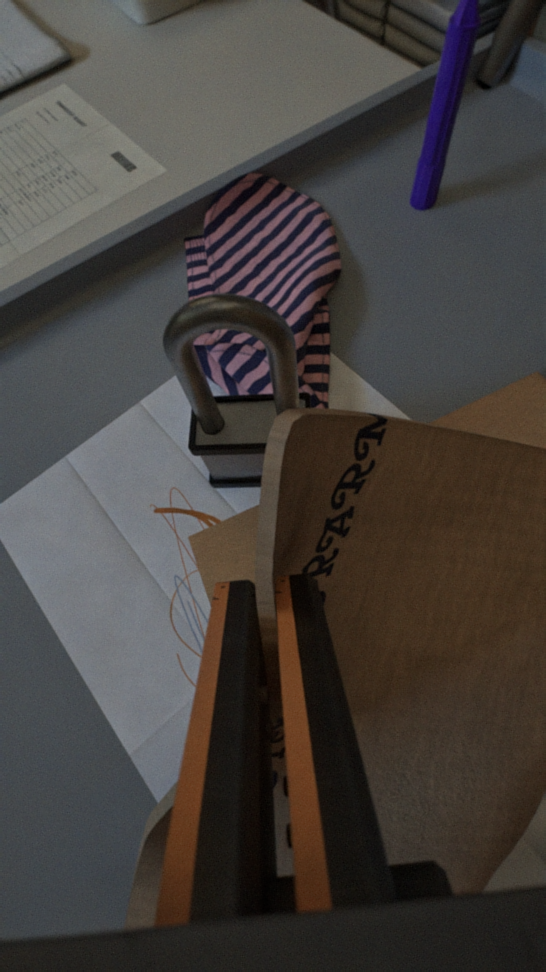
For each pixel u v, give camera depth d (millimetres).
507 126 311
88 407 252
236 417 189
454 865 128
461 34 204
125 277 288
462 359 241
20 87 451
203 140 386
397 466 102
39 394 259
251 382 225
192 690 190
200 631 199
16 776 184
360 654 122
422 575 119
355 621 118
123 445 240
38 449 245
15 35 481
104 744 186
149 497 227
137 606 206
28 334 278
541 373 233
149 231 277
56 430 248
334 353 250
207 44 448
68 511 228
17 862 172
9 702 196
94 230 355
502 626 130
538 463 122
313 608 77
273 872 55
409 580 119
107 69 448
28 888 169
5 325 271
